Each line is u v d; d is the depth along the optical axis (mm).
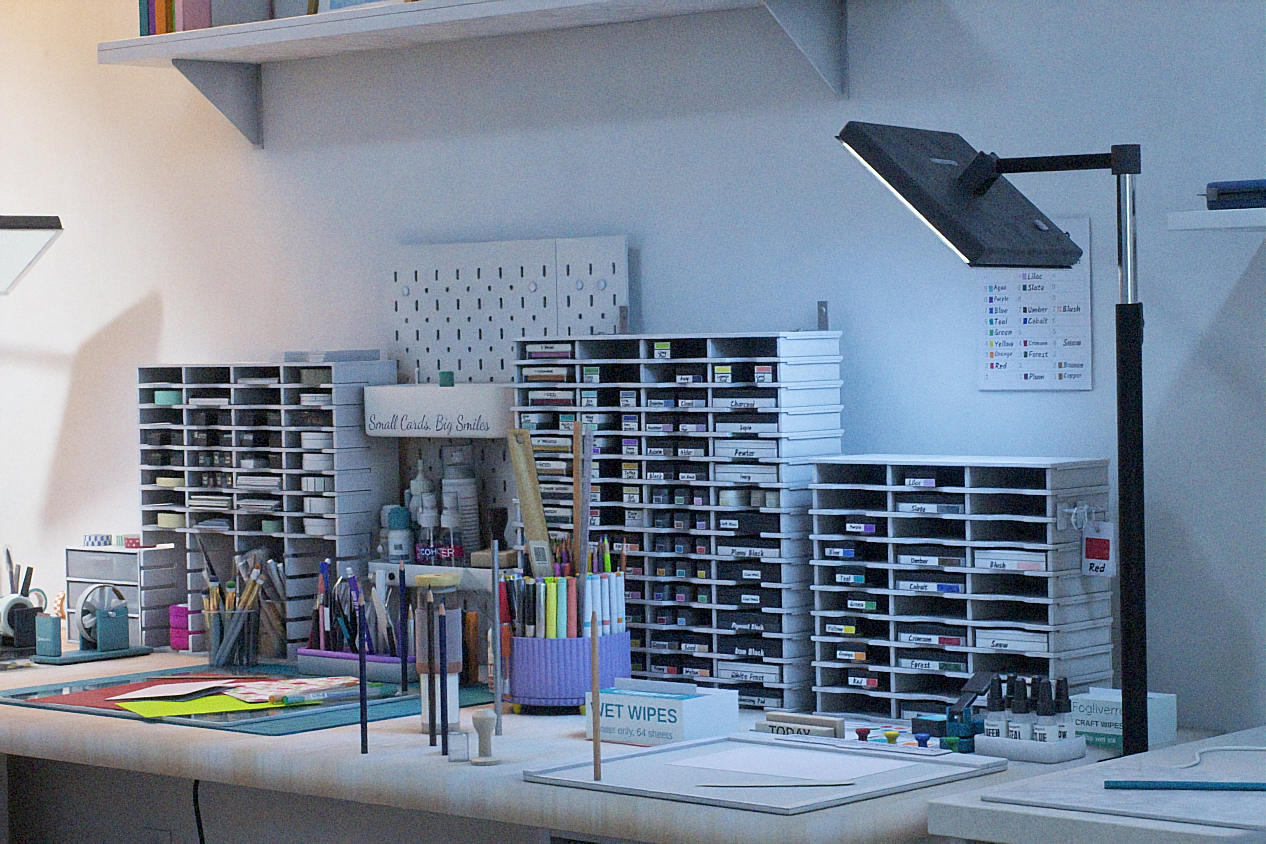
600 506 3598
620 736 3169
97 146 4450
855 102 3473
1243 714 3150
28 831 4629
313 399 3907
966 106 3365
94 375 4475
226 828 4302
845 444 3501
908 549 3242
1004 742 2977
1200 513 3176
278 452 4075
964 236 2906
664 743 3129
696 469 3445
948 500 3206
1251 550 3136
